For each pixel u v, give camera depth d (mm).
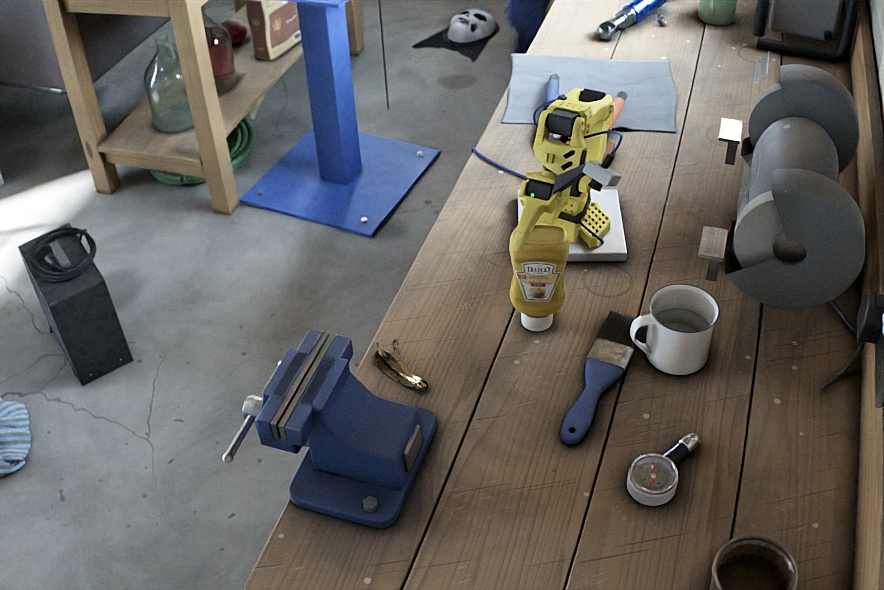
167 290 2702
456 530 1020
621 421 1121
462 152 3148
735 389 1148
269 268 2753
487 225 1407
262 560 998
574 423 1104
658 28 1862
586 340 1224
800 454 1068
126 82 3653
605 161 1097
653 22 1882
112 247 2865
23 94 3659
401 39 3773
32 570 2005
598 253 1325
